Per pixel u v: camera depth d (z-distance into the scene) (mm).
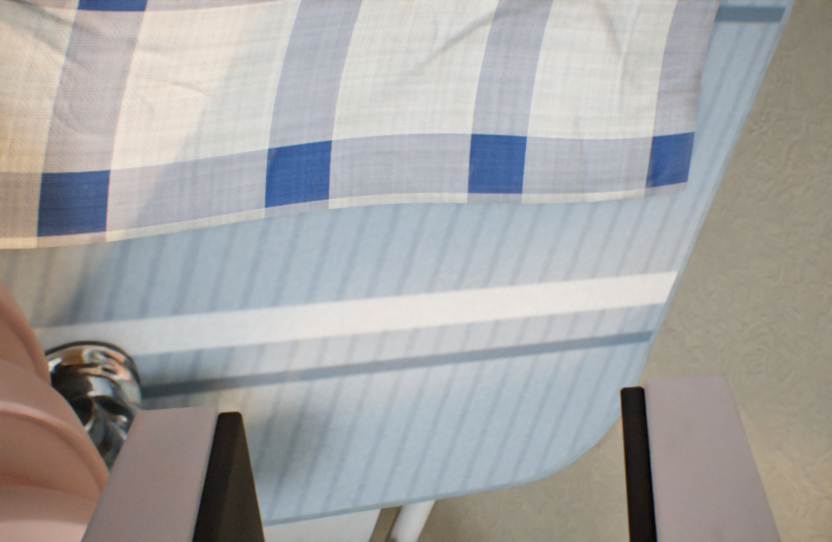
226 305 442
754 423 603
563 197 476
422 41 426
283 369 463
